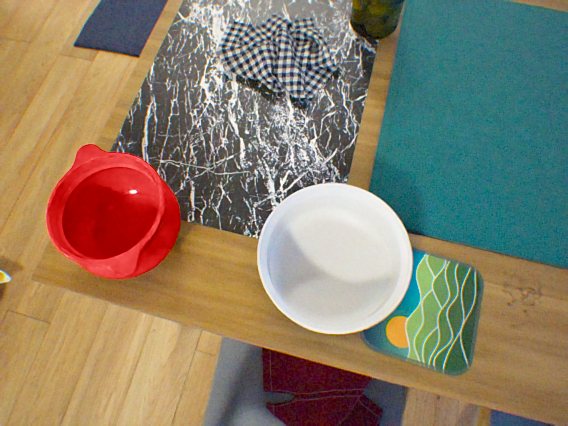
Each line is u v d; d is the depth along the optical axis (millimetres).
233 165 679
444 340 568
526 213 633
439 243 622
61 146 1573
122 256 505
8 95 1672
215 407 805
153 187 635
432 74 738
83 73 1706
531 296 589
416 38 770
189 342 1291
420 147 681
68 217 583
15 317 1329
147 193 642
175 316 589
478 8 798
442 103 713
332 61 729
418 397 1217
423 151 678
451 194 648
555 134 686
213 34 788
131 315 1325
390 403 802
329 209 626
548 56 750
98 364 1270
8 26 1821
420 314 582
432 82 731
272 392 814
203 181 669
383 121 700
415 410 1204
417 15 793
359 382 804
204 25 798
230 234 634
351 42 774
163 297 600
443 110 708
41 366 1269
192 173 675
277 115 715
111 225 630
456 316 579
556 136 684
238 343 851
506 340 567
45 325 1318
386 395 808
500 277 601
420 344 566
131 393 1236
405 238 540
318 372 812
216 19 803
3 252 1415
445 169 665
